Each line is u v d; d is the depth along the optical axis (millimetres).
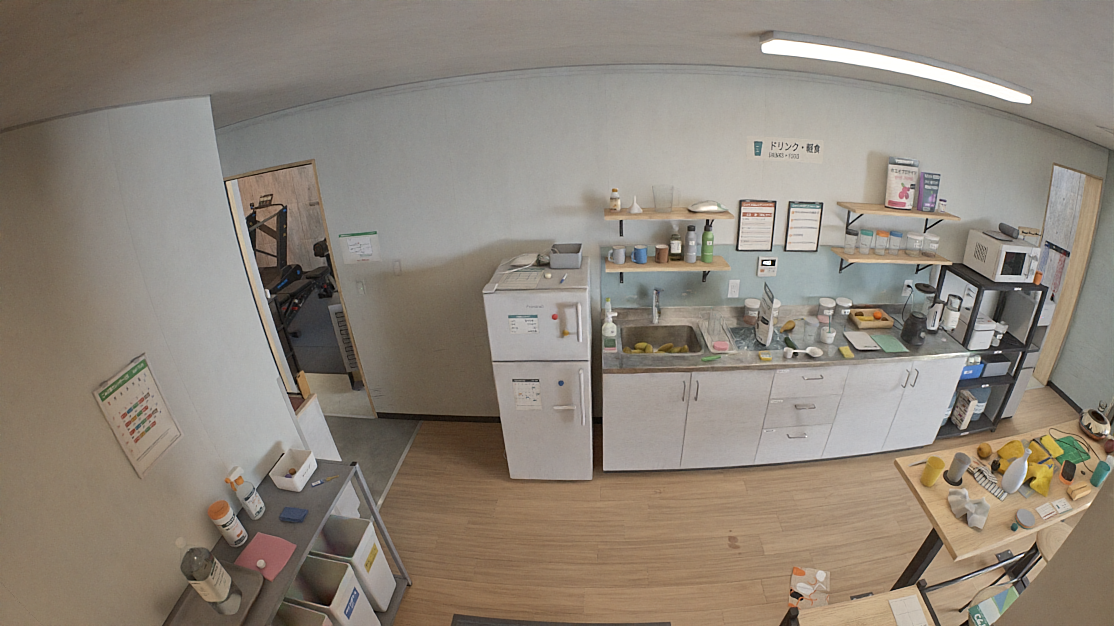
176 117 1109
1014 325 2434
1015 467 1080
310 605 1387
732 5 910
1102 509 366
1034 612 456
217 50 758
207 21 559
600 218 2627
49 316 696
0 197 509
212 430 1326
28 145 569
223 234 1413
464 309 2947
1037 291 2211
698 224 2596
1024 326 2321
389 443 3133
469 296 2904
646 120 2364
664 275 2750
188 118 1165
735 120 2316
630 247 2690
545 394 2434
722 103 2282
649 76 2256
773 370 2318
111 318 919
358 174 2595
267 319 3284
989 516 1050
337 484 1570
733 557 2115
